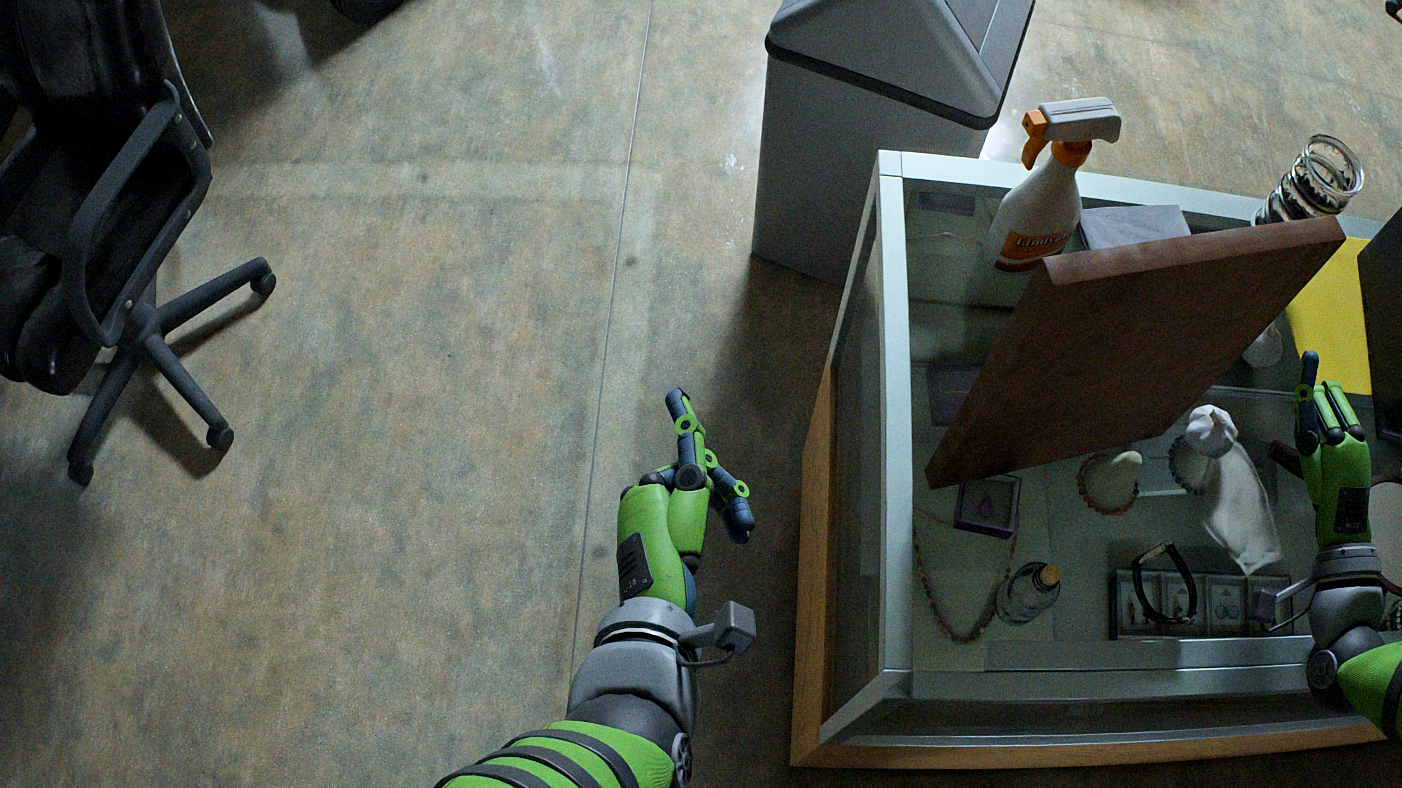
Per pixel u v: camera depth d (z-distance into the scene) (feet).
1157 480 4.244
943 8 4.279
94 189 4.300
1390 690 1.970
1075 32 7.735
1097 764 4.994
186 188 5.070
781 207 6.077
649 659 1.861
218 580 5.774
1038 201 2.739
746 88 7.356
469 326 6.509
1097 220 3.140
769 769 5.392
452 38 7.596
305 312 6.554
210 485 6.031
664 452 6.163
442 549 5.895
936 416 3.623
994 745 3.845
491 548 5.903
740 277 6.669
